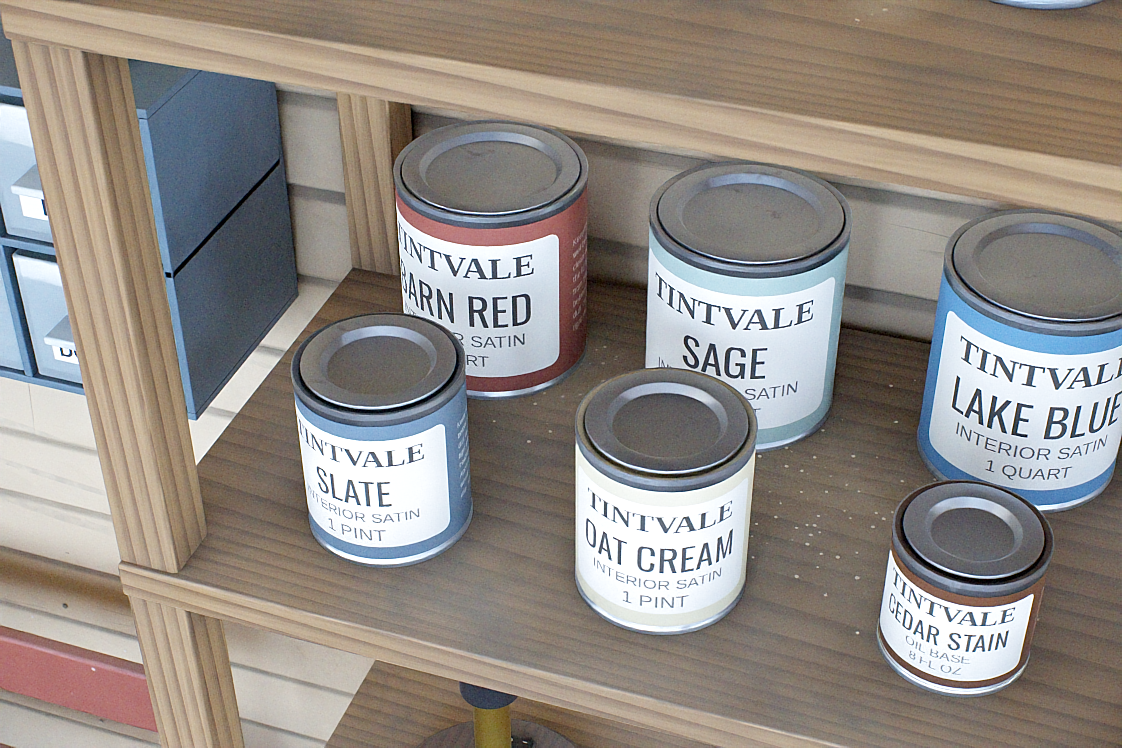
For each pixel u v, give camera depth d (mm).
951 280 892
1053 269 903
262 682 1487
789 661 845
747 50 663
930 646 813
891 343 1054
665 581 837
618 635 859
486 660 848
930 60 656
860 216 1032
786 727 811
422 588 886
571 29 677
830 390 986
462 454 890
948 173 615
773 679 835
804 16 686
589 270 1120
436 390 853
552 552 907
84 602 1500
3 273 1071
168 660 940
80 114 736
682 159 1052
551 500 940
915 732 808
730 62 655
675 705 823
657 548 825
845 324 1079
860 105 627
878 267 1044
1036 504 926
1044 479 916
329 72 677
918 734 807
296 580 891
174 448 865
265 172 1115
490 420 995
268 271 1148
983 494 829
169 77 990
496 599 880
